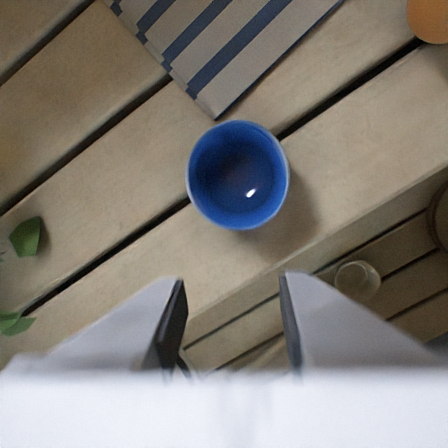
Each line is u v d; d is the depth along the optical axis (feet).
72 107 0.901
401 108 0.768
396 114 0.771
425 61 0.749
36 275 0.981
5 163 0.955
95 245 0.937
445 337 3.974
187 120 0.853
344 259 2.258
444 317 2.192
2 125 0.942
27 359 0.219
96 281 0.950
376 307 2.257
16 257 0.985
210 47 0.806
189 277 0.902
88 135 0.918
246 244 0.865
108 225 0.924
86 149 0.914
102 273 0.944
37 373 0.205
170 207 0.926
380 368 0.180
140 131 0.877
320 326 0.233
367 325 0.228
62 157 0.942
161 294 0.301
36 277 0.982
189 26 0.809
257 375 2.455
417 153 0.773
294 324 0.245
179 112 0.854
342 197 0.812
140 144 0.881
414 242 2.169
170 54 0.824
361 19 0.761
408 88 0.761
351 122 0.789
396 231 2.180
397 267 2.206
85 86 0.888
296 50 0.791
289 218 0.839
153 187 0.889
